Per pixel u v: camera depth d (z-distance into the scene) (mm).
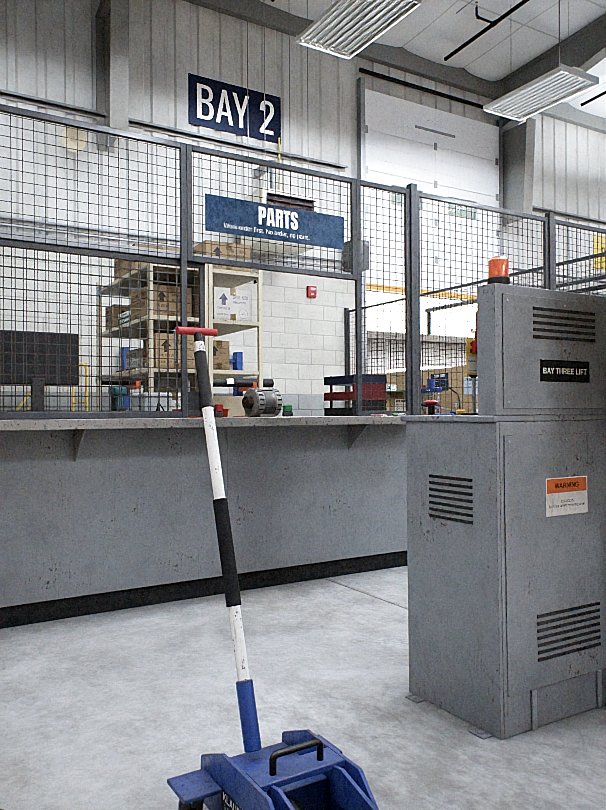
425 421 2372
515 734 2115
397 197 10319
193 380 5710
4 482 3201
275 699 2382
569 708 2242
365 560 4269
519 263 11647
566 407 2259
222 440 3767
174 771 1914
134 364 6332
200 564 3688
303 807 1550
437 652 2316
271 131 9226
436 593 2321
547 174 12035
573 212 12373
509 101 9120
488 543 2124
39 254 7691
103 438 3436
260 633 3091
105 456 3440
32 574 3256
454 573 2248
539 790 1812
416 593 2406
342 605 3529
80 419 3164
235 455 3805
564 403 2255
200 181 8695
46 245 3364
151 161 8389
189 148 3709
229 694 2427
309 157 9445
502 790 1811
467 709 2199
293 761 1558
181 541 3636
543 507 2194
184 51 8620
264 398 3946
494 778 1869
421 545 2385
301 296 9428
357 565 4238
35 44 7721
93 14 8075
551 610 2203
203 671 2644
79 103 7949
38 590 3269
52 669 2684
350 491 4197
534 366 2185
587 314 2316
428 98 10665
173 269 5403
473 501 2177
